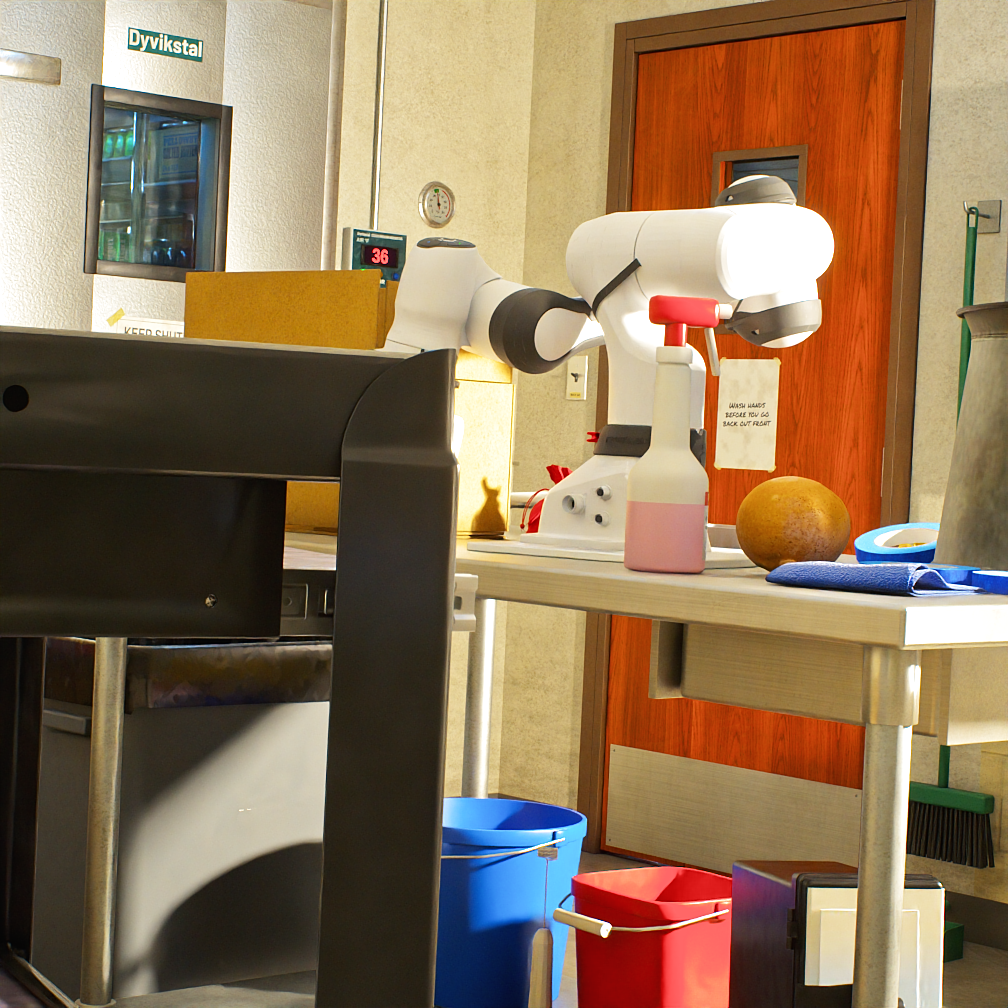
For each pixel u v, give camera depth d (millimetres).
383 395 917
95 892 3026
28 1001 1406
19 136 4952
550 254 6006
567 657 5927
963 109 5031
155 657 3170
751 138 5495
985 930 4937
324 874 911
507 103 6020
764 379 5448
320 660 3368
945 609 2042
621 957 2900
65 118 5025
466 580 997
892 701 2050
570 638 5920
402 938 928
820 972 2294
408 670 924
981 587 2262
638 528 2342
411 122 5807
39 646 1492
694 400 2615
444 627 931
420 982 932
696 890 3084
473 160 5951
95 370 865
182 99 5219
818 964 2295
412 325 2693
